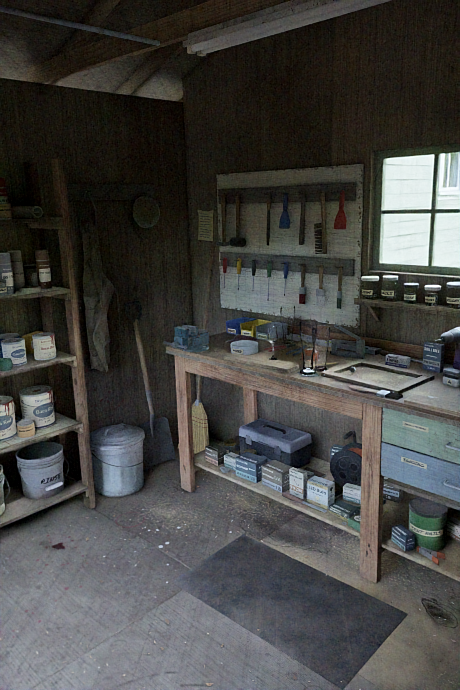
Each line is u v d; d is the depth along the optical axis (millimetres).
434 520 2517
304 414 3572
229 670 2175
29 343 3159
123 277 3661
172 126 3765
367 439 2509
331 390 2563
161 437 3884
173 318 4004
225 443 3498
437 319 2858
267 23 1988
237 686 2105
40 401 3099
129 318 3701
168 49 3282
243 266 3648
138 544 2972
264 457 3336
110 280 3596
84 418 3205
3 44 2928
